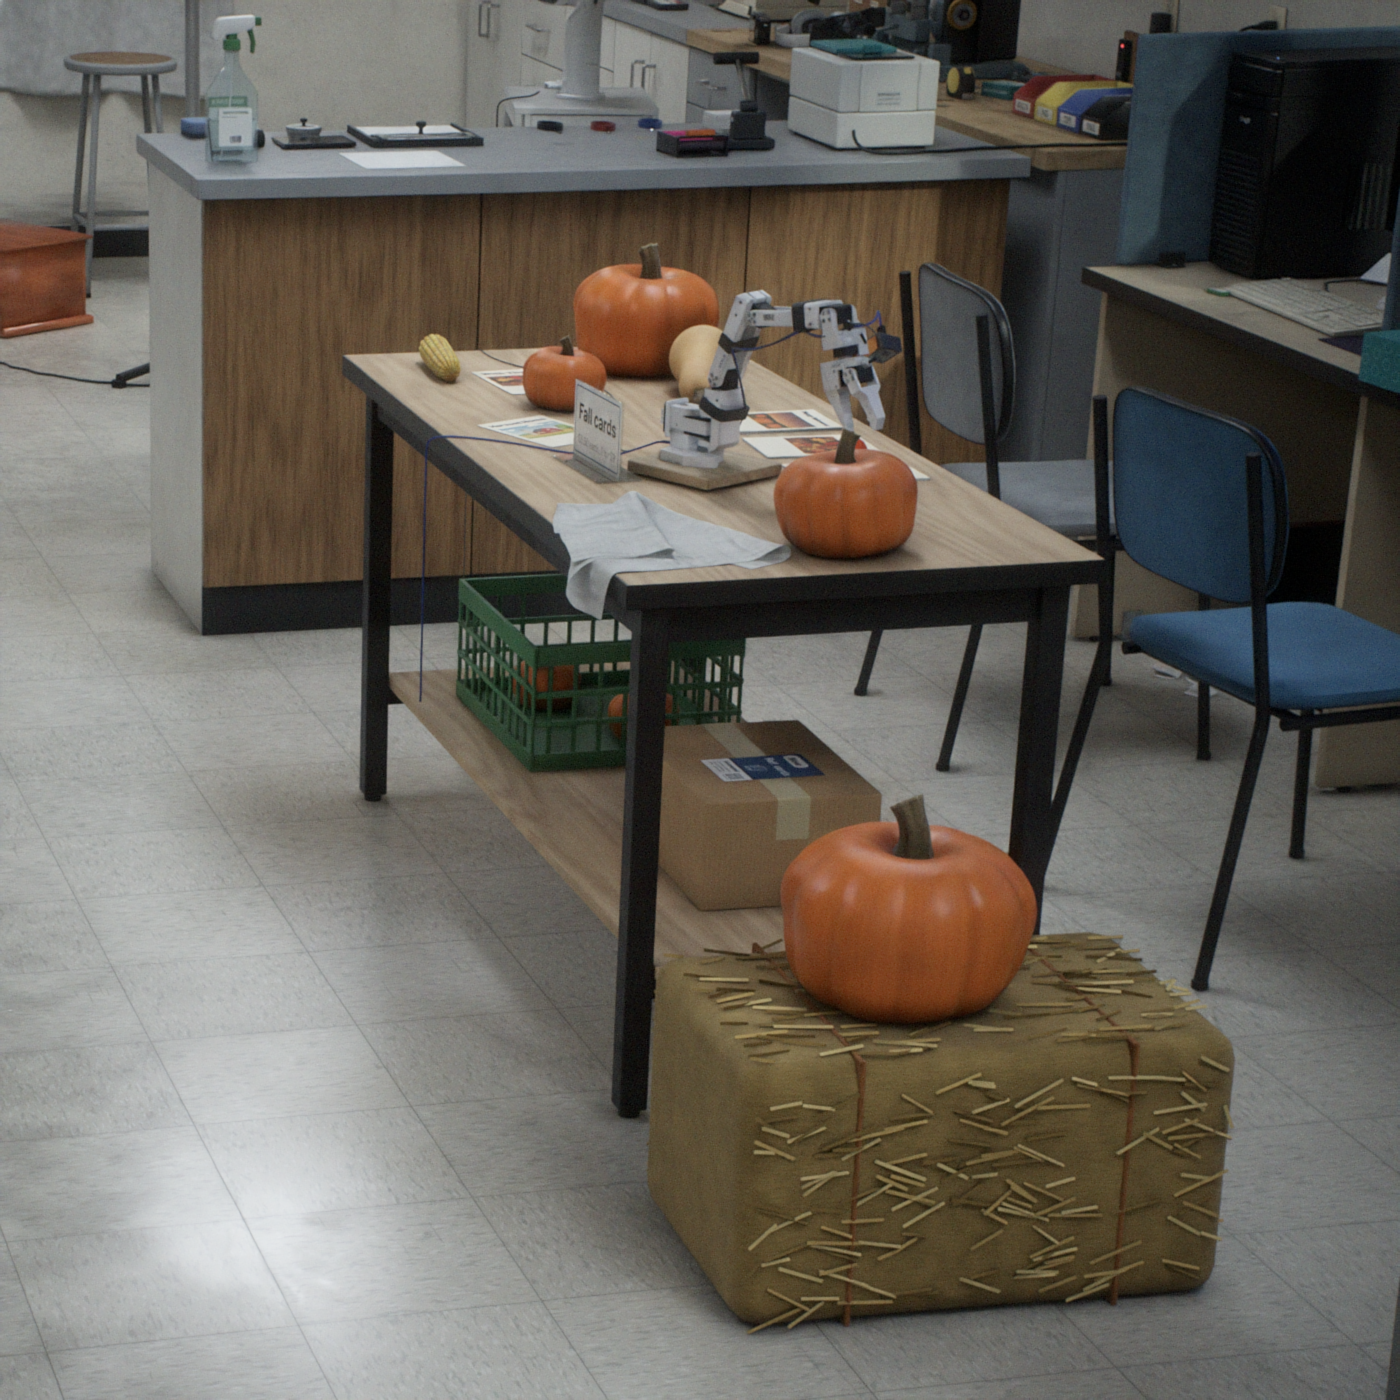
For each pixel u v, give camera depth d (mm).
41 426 8874
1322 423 7146
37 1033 5124
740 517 4922
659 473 5110
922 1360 4222
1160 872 5874
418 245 6952
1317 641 5534
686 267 7107
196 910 5618
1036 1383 4176
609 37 9868
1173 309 6587
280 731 6519
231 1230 4516
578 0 8967
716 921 4975
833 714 6682
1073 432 7474
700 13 9582
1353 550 6129
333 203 6881
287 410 6994
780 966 4464
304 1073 5002
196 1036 5124
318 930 5543
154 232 7298
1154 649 5557
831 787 5033
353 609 7175
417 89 11225
